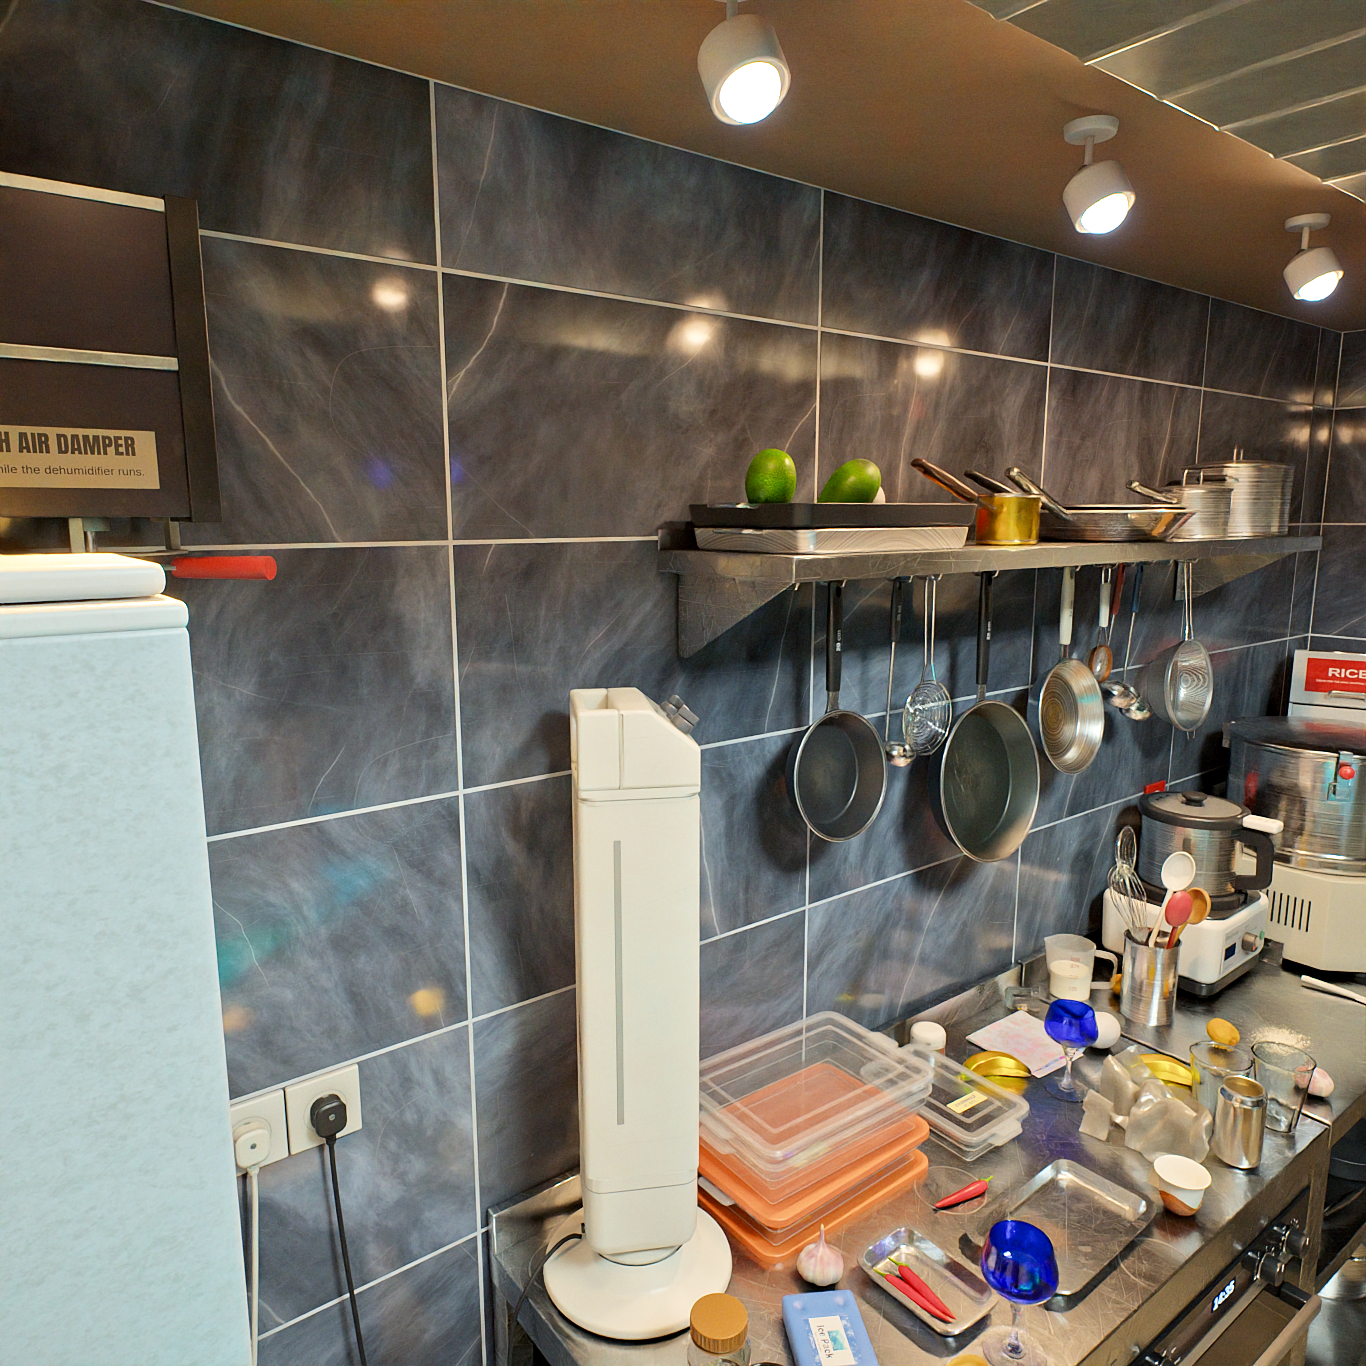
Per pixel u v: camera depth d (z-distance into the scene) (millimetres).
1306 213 1566
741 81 834
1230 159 1325
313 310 1030
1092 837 2165
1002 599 1842
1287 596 2621
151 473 788
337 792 1116
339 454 1066
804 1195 1332
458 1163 1281
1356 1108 1656
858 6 922
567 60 1031
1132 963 1900
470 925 1244
